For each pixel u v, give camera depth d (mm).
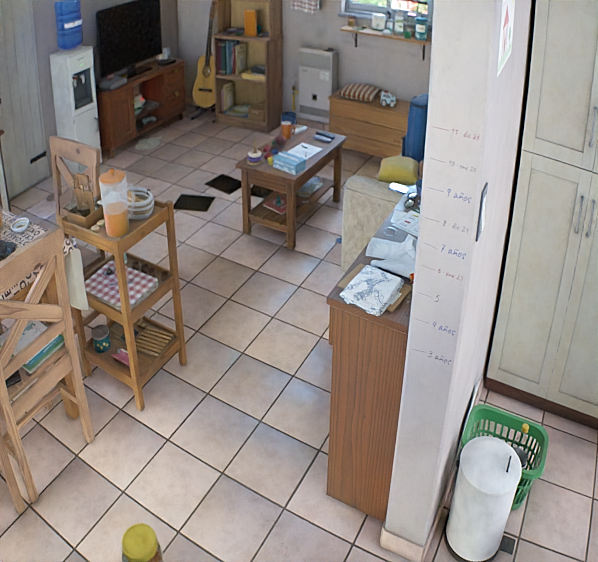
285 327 3312
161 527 2230
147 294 2705
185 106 6164
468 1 1320
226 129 5941
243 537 2215
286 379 2968
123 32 5324
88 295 2659
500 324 2667
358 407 2119
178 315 2900
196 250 3981
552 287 2464
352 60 5400
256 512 2315
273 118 5868
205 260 3878
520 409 2773
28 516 2196
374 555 2154
